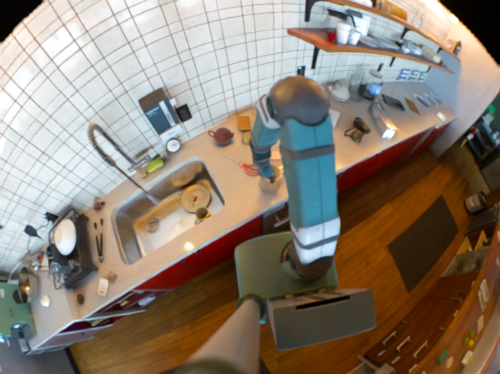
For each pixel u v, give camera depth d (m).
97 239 0.989
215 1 0.322
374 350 1.310
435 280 1.486
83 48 0.264
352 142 0.970
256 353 0.152
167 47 0.478
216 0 0.318
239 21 0.460
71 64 0.290
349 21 0.440
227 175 0.989
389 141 0.953
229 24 0.465
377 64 0.871
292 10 0.422
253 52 0.663
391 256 1.620
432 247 1.560
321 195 0.310
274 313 0.386
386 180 1.782
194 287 1.758
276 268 0.574
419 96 1.059
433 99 1.041
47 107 0.366
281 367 1.533
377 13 0.226
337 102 1.050
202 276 1.771
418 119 0.982
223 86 0.821
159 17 0.318
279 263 0.576
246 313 0.289
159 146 1.003
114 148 0.748
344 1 0.212
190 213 1.233
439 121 0.967
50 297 0.891
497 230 0.729
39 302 0.897
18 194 0.543
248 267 0.582
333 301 0.638
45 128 0.437
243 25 0.487
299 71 0.868
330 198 0.316
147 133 0.871
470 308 0.695
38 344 0.832
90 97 0.489
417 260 1.563
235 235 1.163
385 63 0.854
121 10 0.201
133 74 0.522
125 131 0.775
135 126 0.785
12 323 0.633
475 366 0.450
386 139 0.958
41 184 0.641
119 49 0.372
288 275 0.519
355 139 0.952
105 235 1.001
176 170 1.078
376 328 1.499
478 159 1.658
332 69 0.902
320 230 0.345
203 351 0.116
